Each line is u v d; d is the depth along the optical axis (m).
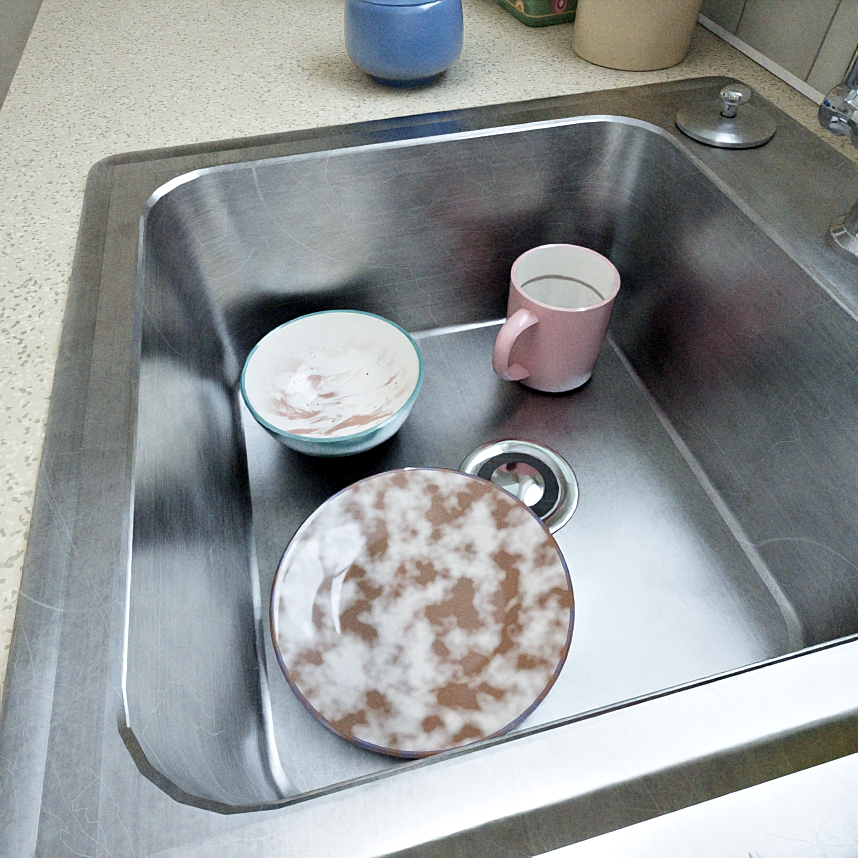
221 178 0.429
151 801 0.188
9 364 0.310
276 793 0.335
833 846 0.185
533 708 0.347
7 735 0.199
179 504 0.316
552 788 0.189
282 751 0.353
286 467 0.477
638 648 0.387
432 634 0.390
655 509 0.450
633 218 0.501
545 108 0.473
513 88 0.501
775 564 0.410
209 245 0.454
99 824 0.185
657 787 0.190
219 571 0.356
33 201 0.404
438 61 0.480
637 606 0.404
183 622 0.281
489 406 0.514
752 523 0.425
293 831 0.183
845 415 0.340
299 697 0.352
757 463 0.411
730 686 0.207
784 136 0.442
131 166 0.426
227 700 0.314
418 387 0.452
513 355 0.510
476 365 0.543
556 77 0.513
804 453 0.372
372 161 0.447
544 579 0.401
